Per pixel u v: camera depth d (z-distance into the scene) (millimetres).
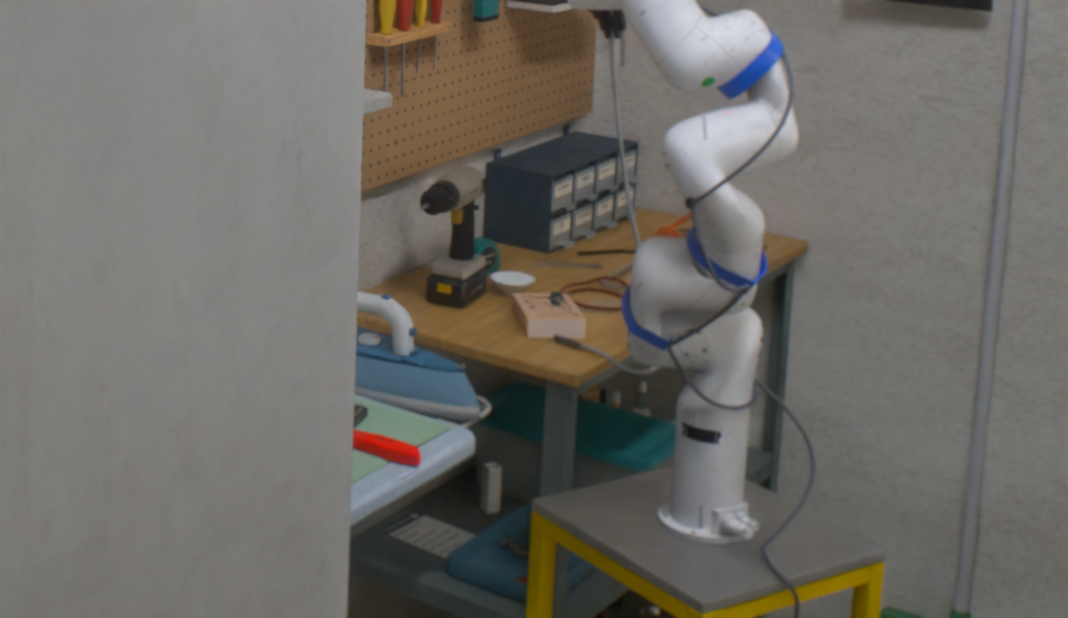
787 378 3342
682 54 2211
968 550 3076
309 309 1187
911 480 3203
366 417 2547
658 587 2277
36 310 985
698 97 3400
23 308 977
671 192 3460
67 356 1009
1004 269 3052
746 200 2214
